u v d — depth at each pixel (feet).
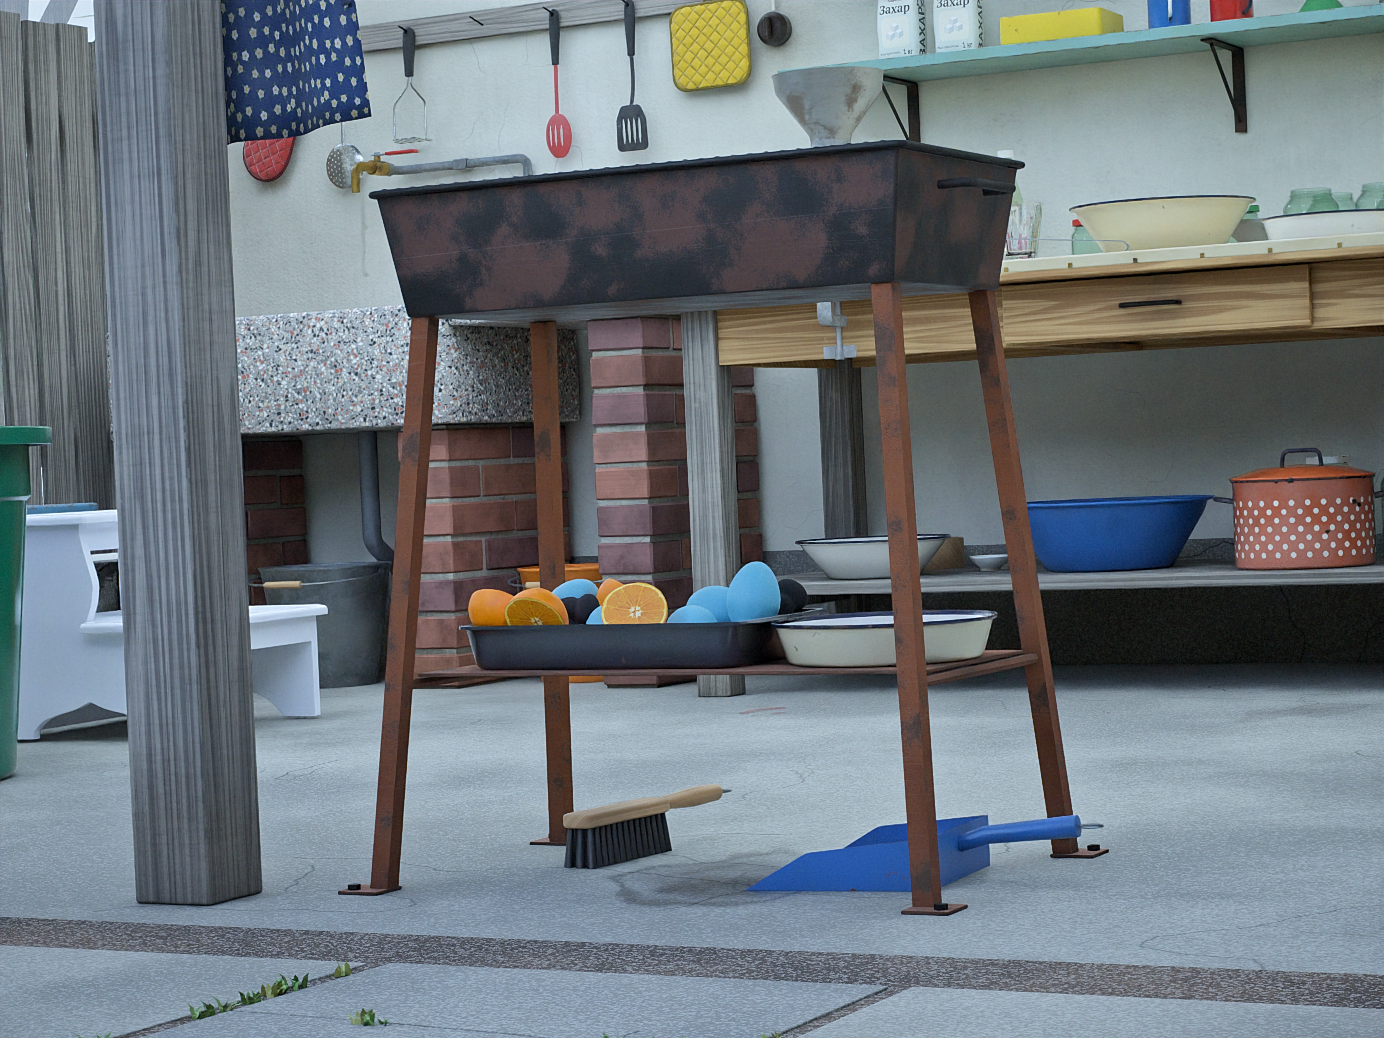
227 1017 8.178
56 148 21.796
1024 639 10.629
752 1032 7.635
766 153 9.860
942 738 15.287
